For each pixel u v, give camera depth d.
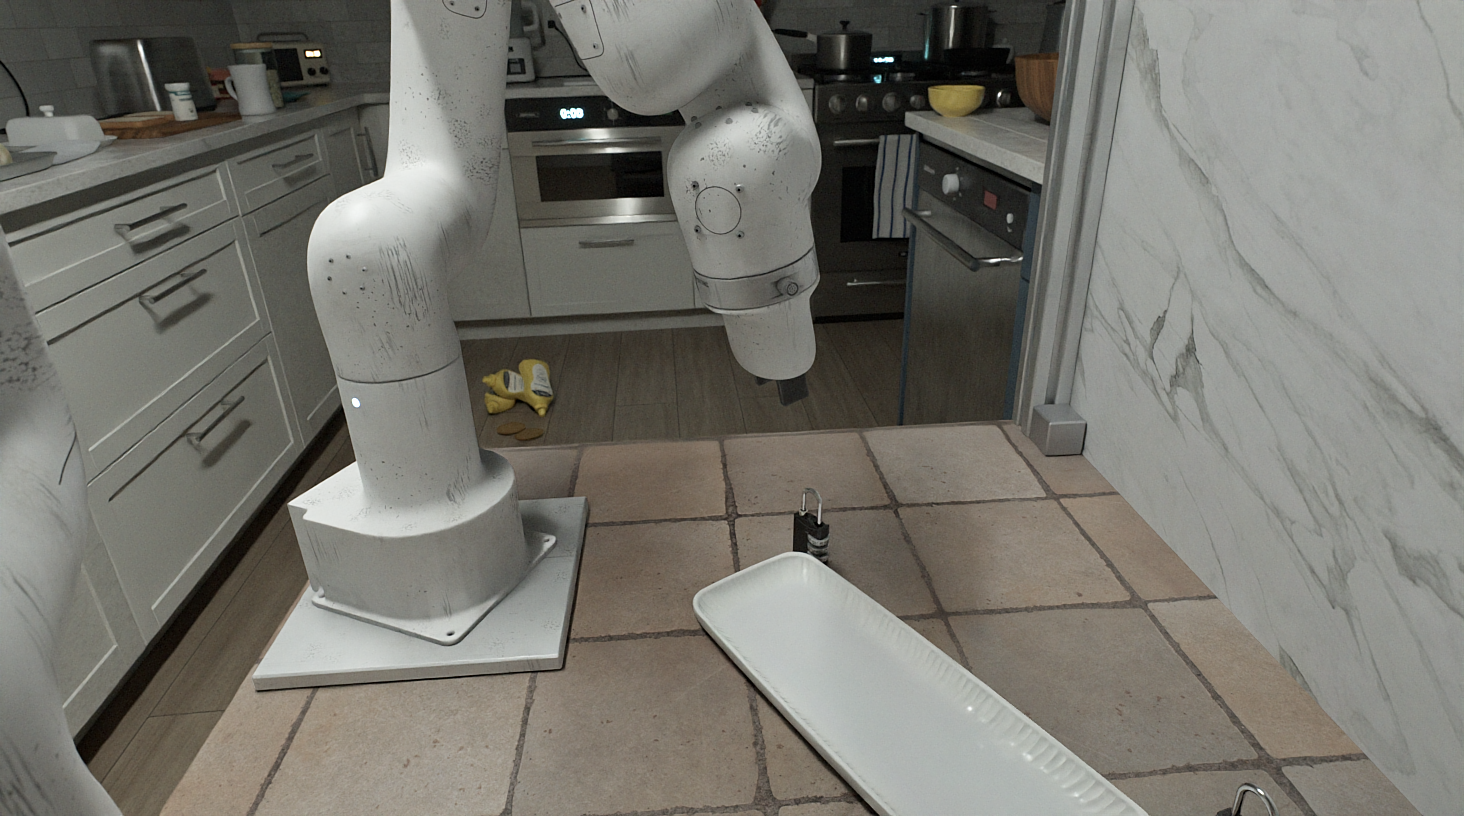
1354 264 0.457
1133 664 0.535
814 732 0.466
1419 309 0.418
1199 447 0.604
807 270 0.494
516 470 0.784
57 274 1.339
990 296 1.510
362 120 2.795
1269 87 0.515
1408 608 0.433
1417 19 0.410
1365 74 0.443
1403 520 0.434
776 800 0.449
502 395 2.582
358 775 0.471
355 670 0.530
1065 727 0.489
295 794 0.460
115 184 1.495
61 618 0.216
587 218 2.968
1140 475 0.686
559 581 0.607
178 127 1.818
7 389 0.246
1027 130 1.532
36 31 2.117
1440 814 0.421
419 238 0.501
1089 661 0.538
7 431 0.240
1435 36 0.401
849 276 3.134
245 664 1.613
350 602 0.573
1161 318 0.644
